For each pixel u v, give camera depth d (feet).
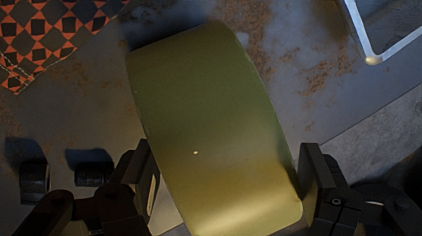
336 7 0.801
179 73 0.454
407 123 5.379
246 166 0.443
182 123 0.428
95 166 0.740
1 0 0.432
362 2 0.809
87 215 0.345
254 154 0.444
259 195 0.460
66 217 0.322
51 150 0.685
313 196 0.430
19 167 0.667
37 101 0.634
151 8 0.656
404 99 5.144
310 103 0.882
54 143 0.682
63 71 0.635
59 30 0.514
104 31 0.638
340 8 0.774
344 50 0.856
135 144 0.757
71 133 0.690
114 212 0.332
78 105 0.674
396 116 5.220
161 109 0.431
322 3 0.784
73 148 0.704
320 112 0.904
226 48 0.475
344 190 0.391
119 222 0.297
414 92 5.170
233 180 0.441
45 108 0.647
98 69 0.663
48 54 0.530
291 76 0.832
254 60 0.782
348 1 0.676
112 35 0.647
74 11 0.516
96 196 0.352
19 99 0.616
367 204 0.403
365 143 5.193
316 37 0.814
